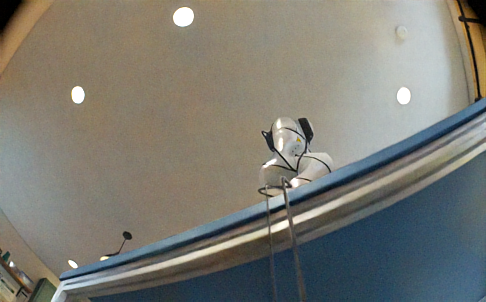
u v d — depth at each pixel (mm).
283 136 906
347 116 1972
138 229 2631
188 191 2363
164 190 2366
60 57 1705
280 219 429
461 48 1495
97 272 563
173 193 2379
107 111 1987
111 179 2327
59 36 1600
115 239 2739
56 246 2949
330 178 428
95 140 2123
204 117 2019
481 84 1395
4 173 2353
